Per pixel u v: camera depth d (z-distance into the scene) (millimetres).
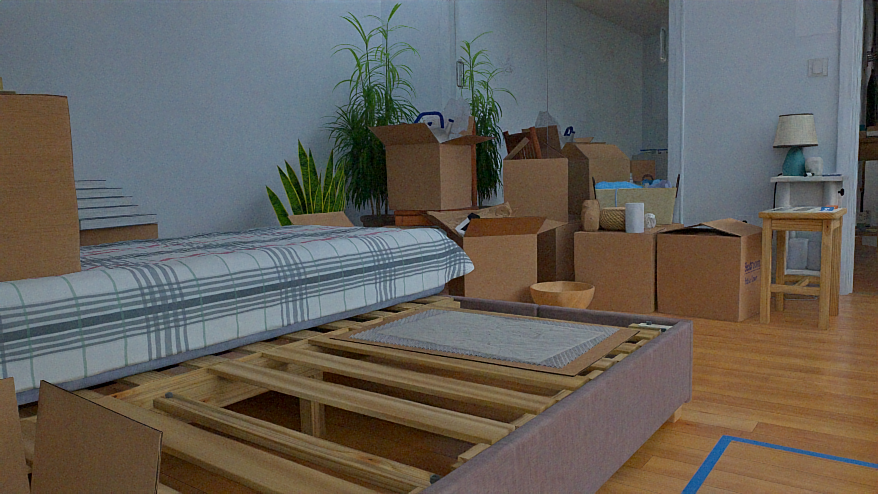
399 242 1911
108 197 2312
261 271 1494
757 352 2197
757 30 3251
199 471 1407
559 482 1038
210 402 1319
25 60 2825
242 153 3770
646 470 1352
